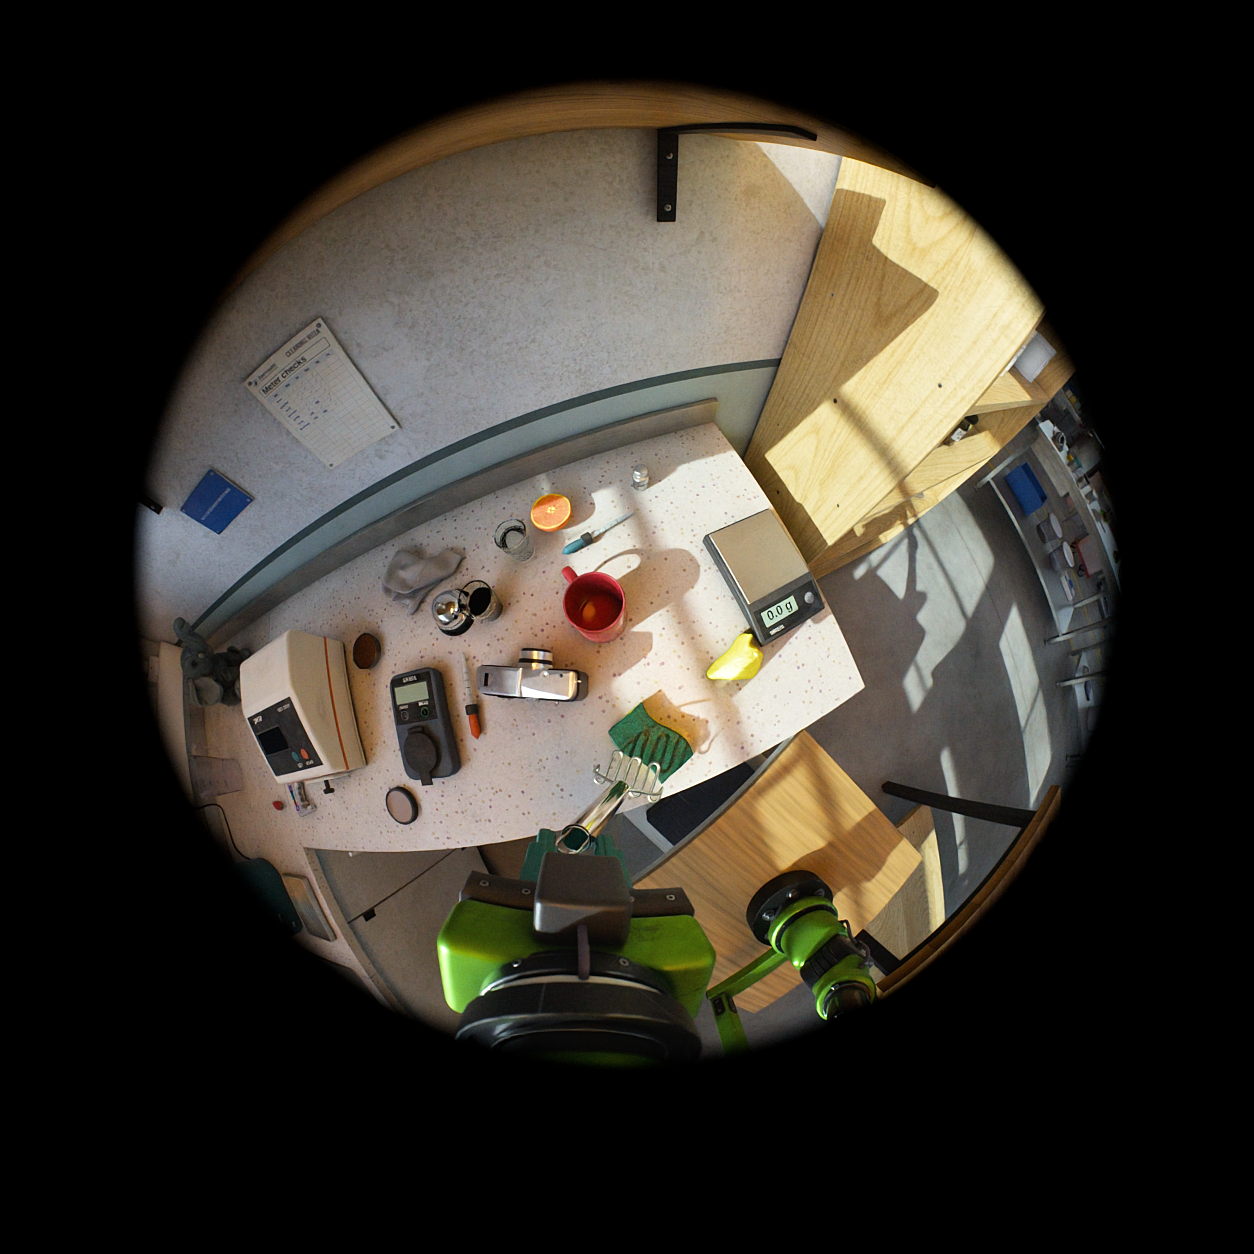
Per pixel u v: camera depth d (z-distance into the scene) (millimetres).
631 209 224
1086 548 1109
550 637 485
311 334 191
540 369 408
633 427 574
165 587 231
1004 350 135
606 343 405
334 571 544
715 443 613
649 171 179
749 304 393
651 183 194
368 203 108
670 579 512
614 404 524
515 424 482
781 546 488
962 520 1537
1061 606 1028
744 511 553
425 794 391
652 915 80
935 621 1308
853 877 369
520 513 567
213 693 318
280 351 178
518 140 113
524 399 445
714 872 414
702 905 387
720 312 400
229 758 356
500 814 385
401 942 355
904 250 173
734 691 445
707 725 430
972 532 1501
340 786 381
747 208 233
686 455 602
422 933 437
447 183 132
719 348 471
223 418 177
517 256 244
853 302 299
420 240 178
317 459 338
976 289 123
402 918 425
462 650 480
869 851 388
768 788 469
